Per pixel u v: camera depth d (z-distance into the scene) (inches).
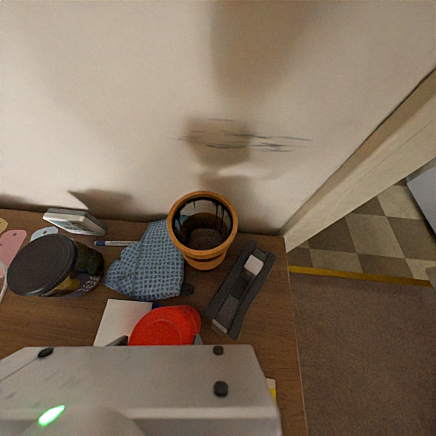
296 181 9.08
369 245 43.54
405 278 39.53
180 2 4.03
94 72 5.52
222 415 2.25
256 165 8.37
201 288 11.93
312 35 4.28
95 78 5.67
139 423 2.22
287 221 13.21
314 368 31.75
